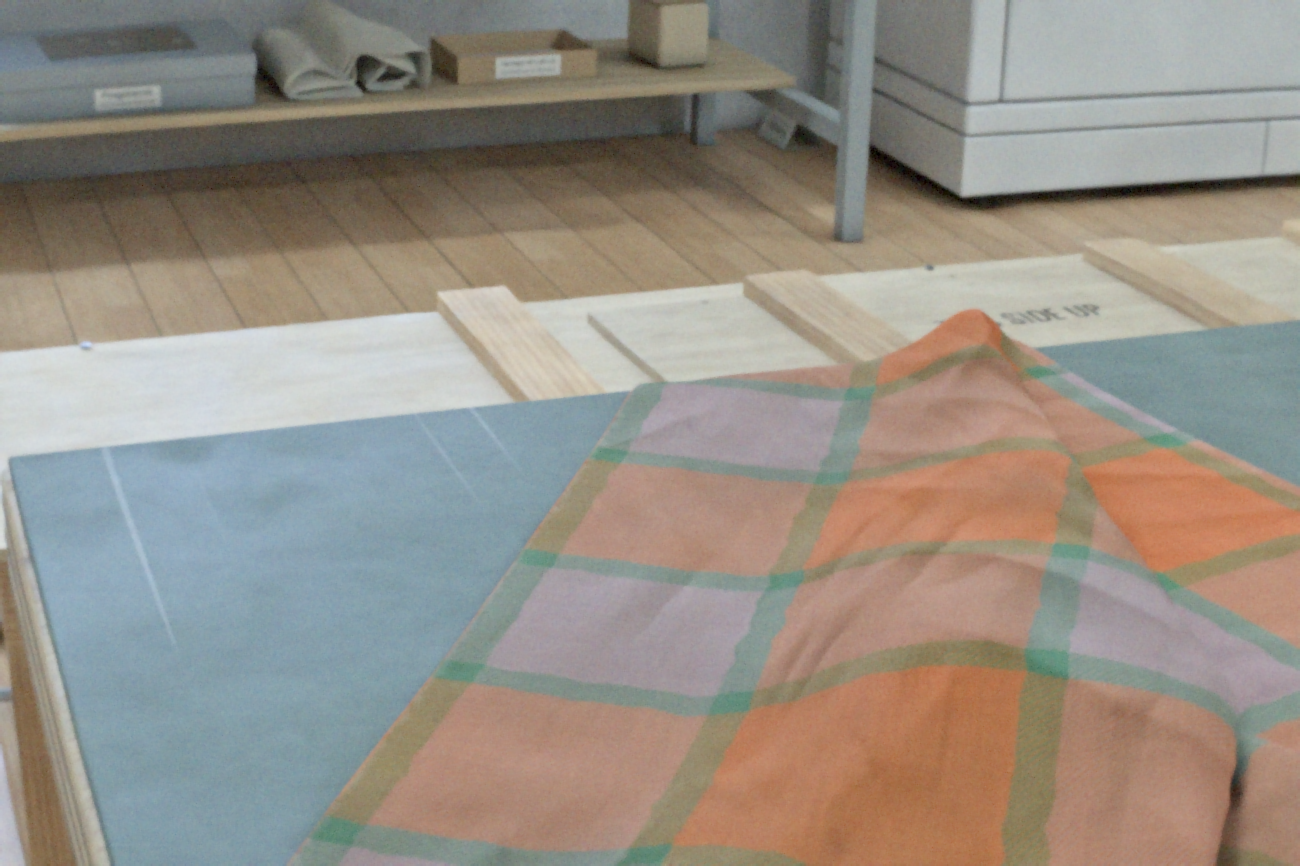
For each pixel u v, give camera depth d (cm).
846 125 374.2
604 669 41.9
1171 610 41.9
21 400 192.0
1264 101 415.5
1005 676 38.3
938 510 46.4
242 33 411.9
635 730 39.7
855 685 39.1
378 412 191.5
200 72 367.1
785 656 41.5
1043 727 37.3
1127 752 36.5
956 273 228.9
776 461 51.7
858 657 39.9
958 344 55.0
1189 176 415.3
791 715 39.1
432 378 199.6
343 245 372.5
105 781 37.7
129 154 412.4
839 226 381.2
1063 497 46.3
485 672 41.6
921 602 41.1
